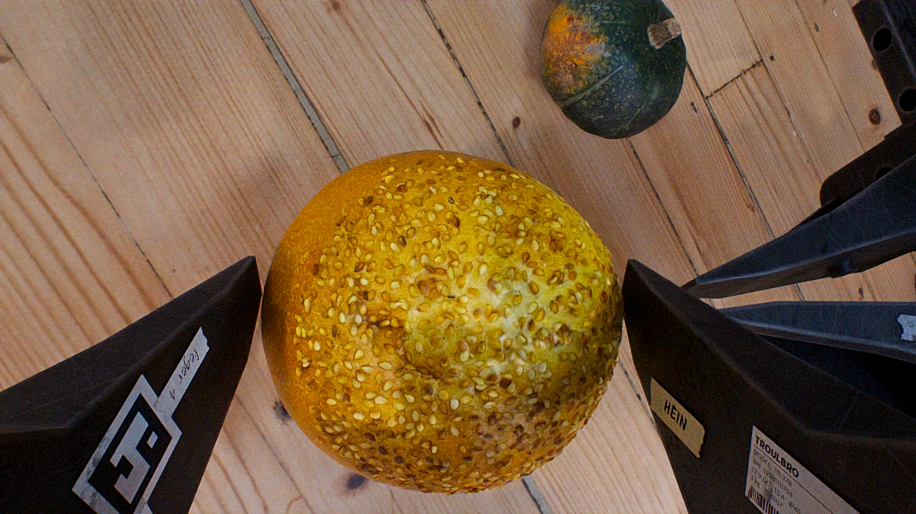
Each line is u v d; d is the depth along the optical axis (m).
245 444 0.201
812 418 0.076
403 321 0.106
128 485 0.084
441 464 0.110
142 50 0.204
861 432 0.071
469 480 0.115
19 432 0.065
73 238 0.185
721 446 0.092
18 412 0.074
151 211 0.197
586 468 0.270
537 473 0.257
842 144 0.428
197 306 0.102
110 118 0.196
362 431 0.110
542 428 0.111
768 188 0.374
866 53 0.467
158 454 0.091
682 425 0.102
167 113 0.205
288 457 0.207
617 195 0.307
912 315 0.122
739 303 0.343
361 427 0.109
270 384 0.208
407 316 0.105
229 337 0.111
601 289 0.114
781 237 0.129
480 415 0.106
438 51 0.265
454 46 0.270
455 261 0.105
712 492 0.095
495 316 0.104
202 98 0.211
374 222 0.109
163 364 0.091
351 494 0.216
